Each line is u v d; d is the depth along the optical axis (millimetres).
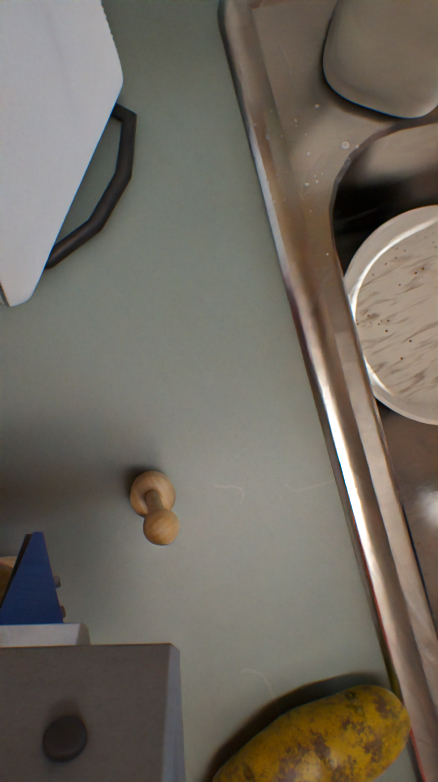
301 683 330
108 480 322
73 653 109
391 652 333
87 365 322
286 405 335
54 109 230
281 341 335
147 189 329
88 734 97
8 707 101
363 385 337
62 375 321
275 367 335
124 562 321
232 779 302
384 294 506
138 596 322
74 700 102
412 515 517
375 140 346
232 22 334
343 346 337
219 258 333
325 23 341
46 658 108
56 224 286
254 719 327
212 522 328
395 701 314
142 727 98
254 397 333
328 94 340
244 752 308
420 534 517
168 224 330
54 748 93
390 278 504
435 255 499
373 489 336
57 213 279
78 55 253
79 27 250
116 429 323
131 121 322
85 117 268
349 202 446
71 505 319
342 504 336
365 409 337
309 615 332
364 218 495
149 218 329
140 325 326
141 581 322
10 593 145
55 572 317
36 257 284
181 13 335
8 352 318
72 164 267
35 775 92
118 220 327
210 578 326
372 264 486
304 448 335
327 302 336
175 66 333
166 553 324
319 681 332
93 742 96
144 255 328
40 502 317
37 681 104
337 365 335
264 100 334
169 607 323
